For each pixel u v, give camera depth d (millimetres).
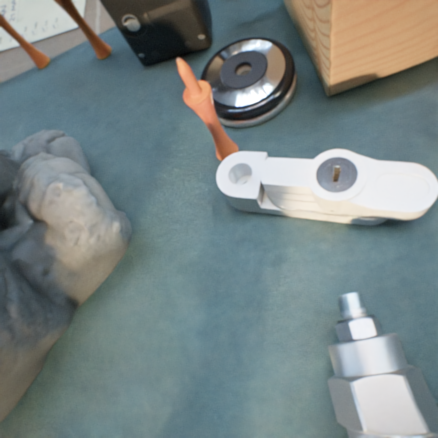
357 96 172
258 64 180
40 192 135
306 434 131
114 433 155
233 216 172
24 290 133
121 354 167
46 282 141
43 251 142
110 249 151
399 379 104
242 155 160
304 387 137
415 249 140
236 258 164
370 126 165
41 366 152
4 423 175
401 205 130
